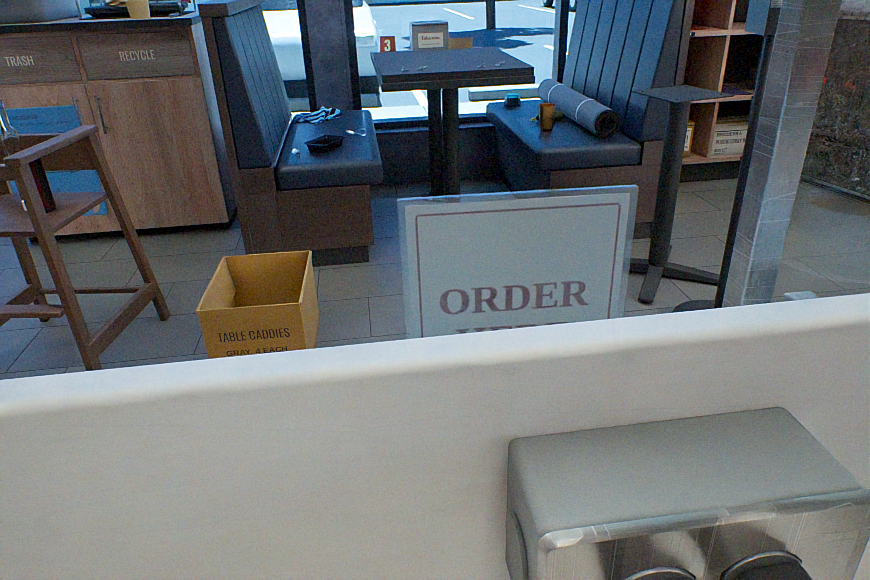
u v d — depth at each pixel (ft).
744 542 0.669
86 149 6.682
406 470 0.787
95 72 9.161
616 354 0.751
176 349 7.202
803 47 1.303
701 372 0.782
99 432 0.699
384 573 0.865
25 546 0.757
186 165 9.868
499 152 12.005
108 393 0.688
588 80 10.691
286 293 7.522
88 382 0.706
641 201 9.285
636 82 8.975
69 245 10.133
